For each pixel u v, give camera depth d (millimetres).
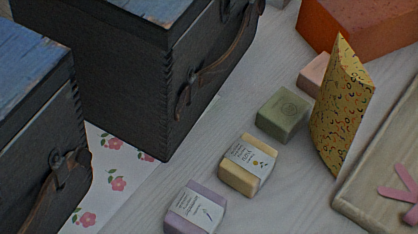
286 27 860
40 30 632
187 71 609
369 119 743
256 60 807
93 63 617
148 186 652
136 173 663
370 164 687
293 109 709
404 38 823
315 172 680
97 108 674
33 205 530
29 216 502
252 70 793
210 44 648
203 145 697
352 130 612
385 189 660
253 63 802
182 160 680
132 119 648
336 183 671
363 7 777
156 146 657
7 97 448
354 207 624
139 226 617
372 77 796
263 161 650
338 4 779
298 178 672
